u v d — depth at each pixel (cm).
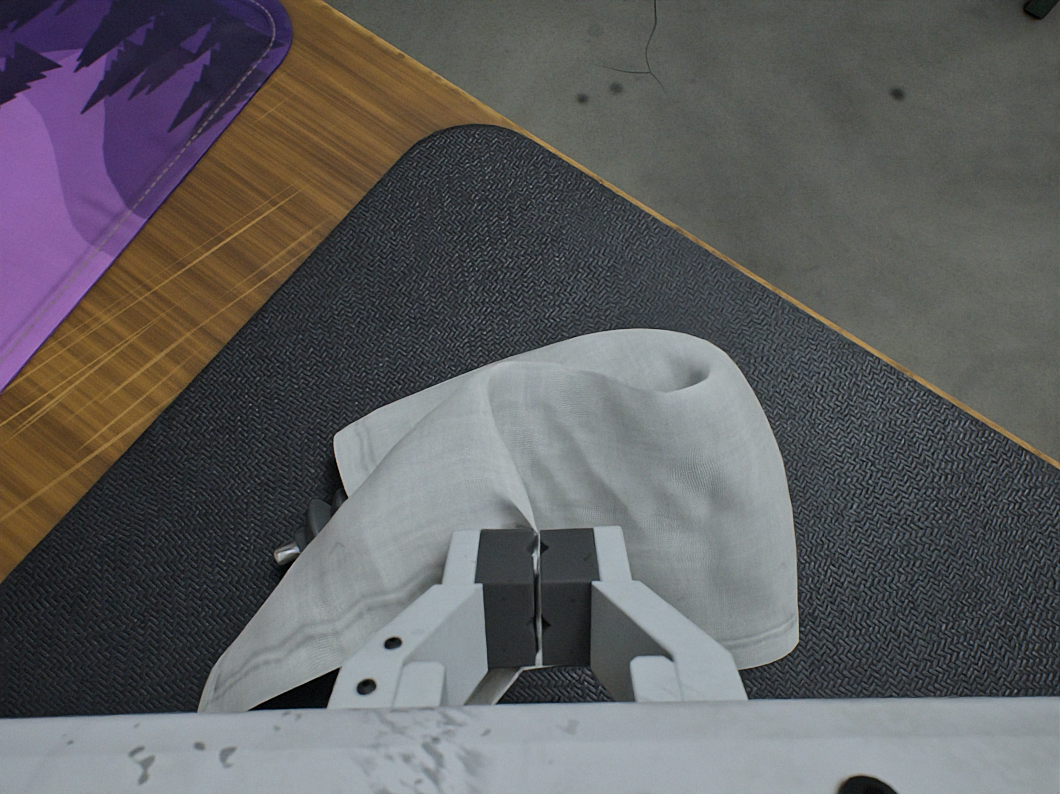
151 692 16.6
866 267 119.3
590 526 15.1
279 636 13.7
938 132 127.7
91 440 18.5
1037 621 17.5
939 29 134.6
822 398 19.1
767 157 125.3
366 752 6.9
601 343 15.7
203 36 22.3
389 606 13.1
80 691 16.6
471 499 12.8
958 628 17.4
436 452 13.3
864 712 7.4
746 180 123.8
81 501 17.8
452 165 21.0
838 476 18.5
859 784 6.4
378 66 22.2
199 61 22.0
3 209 20.3
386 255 20.1
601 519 15.0
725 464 13.8
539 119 126.6
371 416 17.5
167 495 17.9
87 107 21.4
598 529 12.0
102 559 17.4
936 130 127.8
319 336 19.3
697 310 19.8
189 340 19.3
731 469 13.9
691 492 14.0
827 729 7.1
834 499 18.3
